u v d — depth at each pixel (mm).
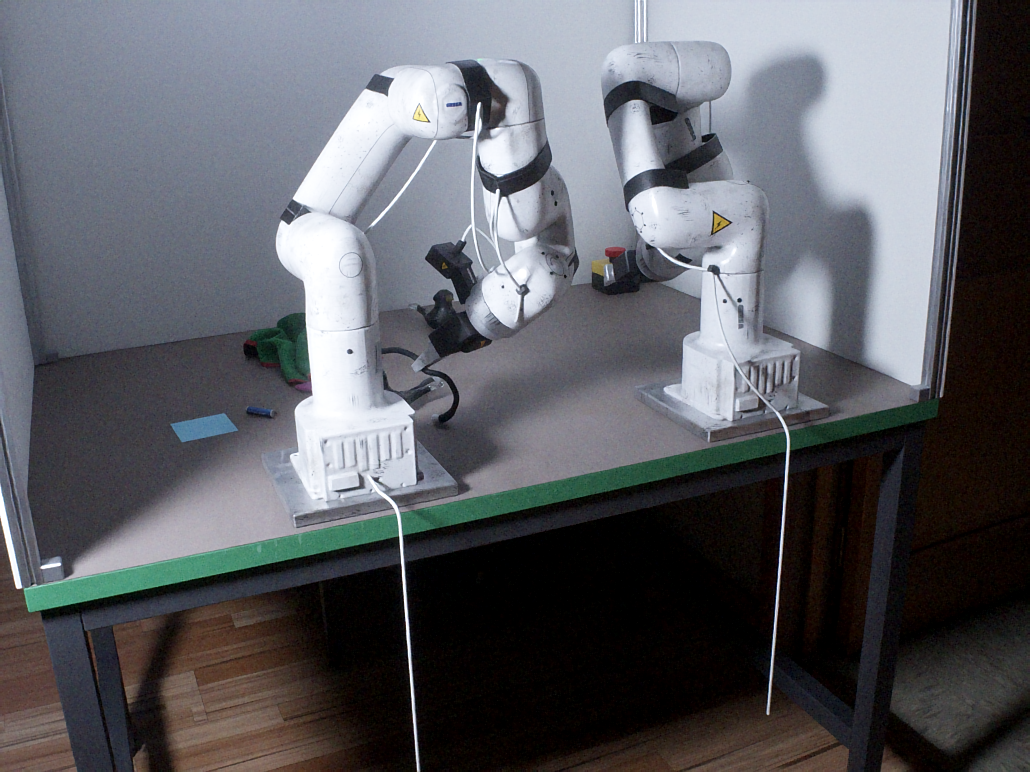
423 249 1895
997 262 1984
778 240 1652
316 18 1706
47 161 1615
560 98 1908
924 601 2175
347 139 1187
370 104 1175
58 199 1638
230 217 1750
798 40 1524
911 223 1371
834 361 1533
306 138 1759
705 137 1466
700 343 1332
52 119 1600
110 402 1491
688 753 1878
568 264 1254
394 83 1130
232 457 1279
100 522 1118
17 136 1587
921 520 2099
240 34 1669
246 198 1751
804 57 1518
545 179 1168
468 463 1233
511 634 2283
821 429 1306
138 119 1649
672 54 1286
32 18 1546
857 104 1430
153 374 1607
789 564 2056
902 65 1336
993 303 2004
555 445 1274
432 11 1774
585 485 1195
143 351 1728
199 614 2408
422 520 1128
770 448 1283
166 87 1650
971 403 2060
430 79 1078
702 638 2232
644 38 1914
